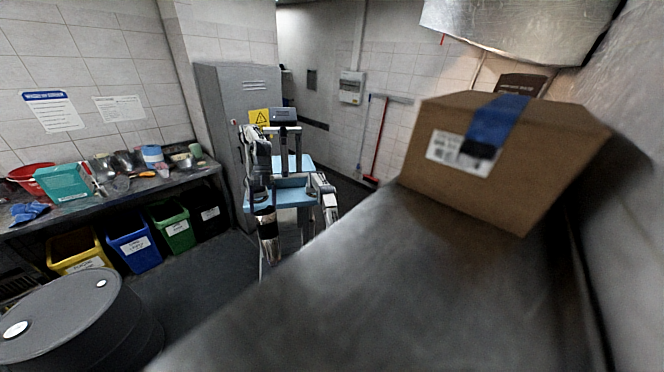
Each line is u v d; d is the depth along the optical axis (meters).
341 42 2.817
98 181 1.734
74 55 1.540
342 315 0.209
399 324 0.205
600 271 0.236
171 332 1.610
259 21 2.030
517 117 0.274
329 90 3.244
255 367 0.171
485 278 0.256
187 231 2.156
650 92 0.321
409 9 2.180
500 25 0.957
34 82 1.461
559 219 0.338
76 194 1.508
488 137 0.301
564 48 0.862
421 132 0.366
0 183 1.438
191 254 2.219
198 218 2.193
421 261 0.272
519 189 0.300
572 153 0.252
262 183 0.757
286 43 3.470
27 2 1.327
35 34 1.391
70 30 1.485
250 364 0.172
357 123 3.127
